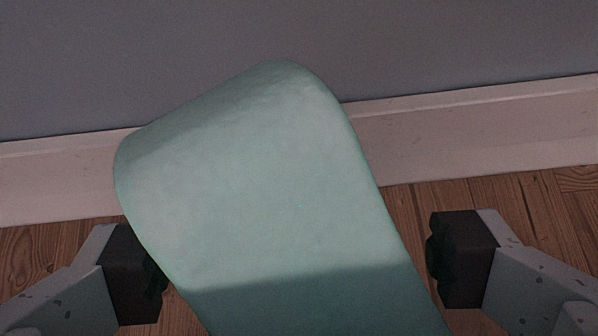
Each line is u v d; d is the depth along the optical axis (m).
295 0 0.320
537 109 0.432
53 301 0.083
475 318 0.414
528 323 0.093
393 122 0.432
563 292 0.085
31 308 0.080
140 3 0.312
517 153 0.486
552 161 0.478
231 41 0.351
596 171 0.466
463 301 0.103
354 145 0.083
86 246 0.097
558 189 0.461
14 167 0.451
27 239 0.488
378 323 0.095
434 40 0.368
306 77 0.084
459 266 0.098
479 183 0.472
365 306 0.094
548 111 0.437
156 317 0.101
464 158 0.489
